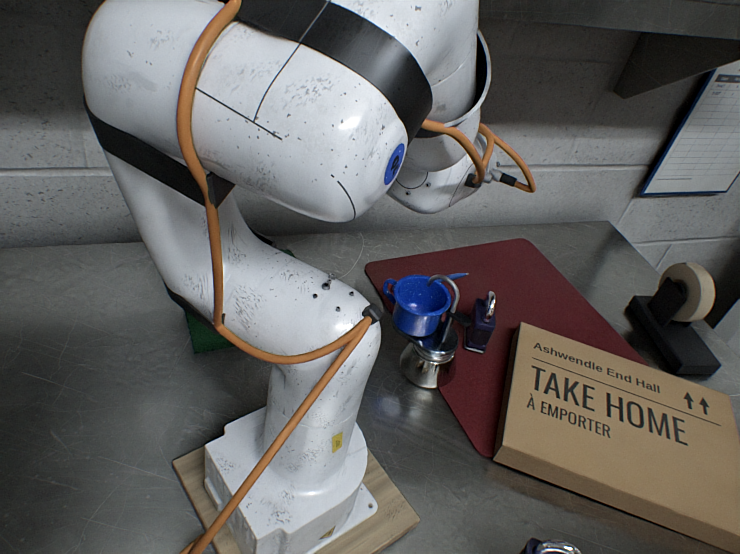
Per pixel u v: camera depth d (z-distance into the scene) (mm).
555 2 519
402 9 249
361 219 997
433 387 745
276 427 480
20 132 732
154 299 787
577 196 1120
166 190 349
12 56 672
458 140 360
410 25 250
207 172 370
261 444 543
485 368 795
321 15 248
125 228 871
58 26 665
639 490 653
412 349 742
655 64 884
